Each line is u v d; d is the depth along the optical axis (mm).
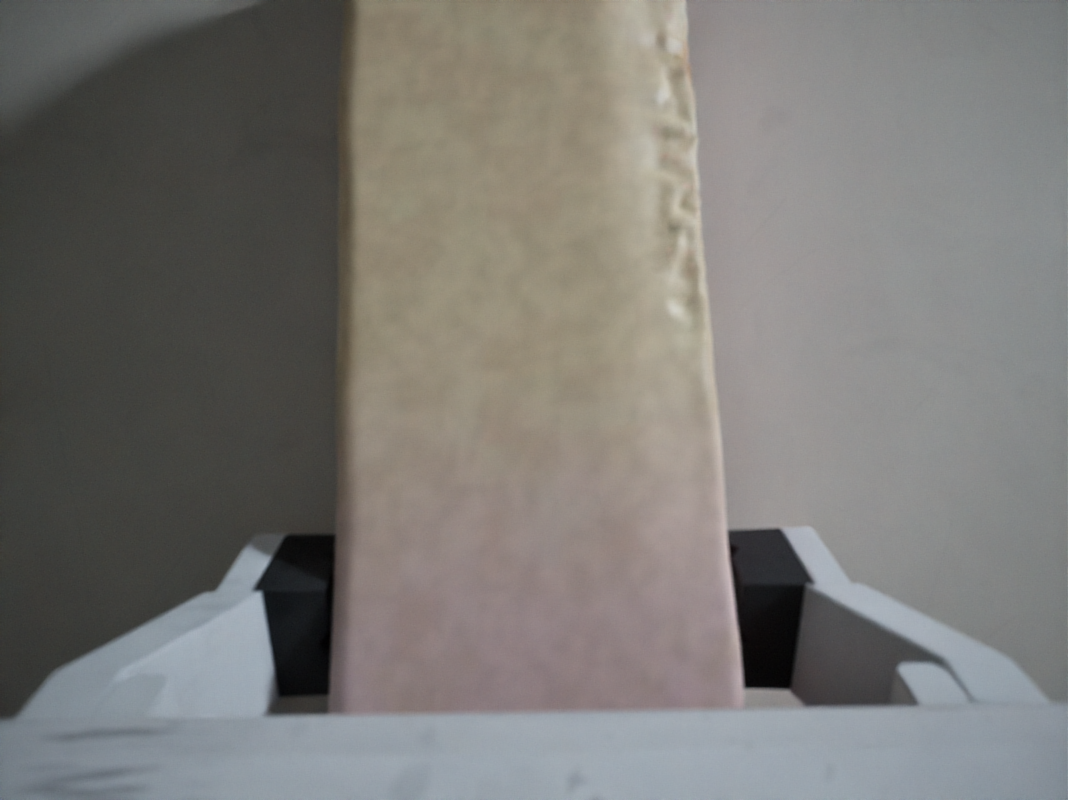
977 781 58
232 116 176
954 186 154
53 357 169
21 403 168
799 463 148
